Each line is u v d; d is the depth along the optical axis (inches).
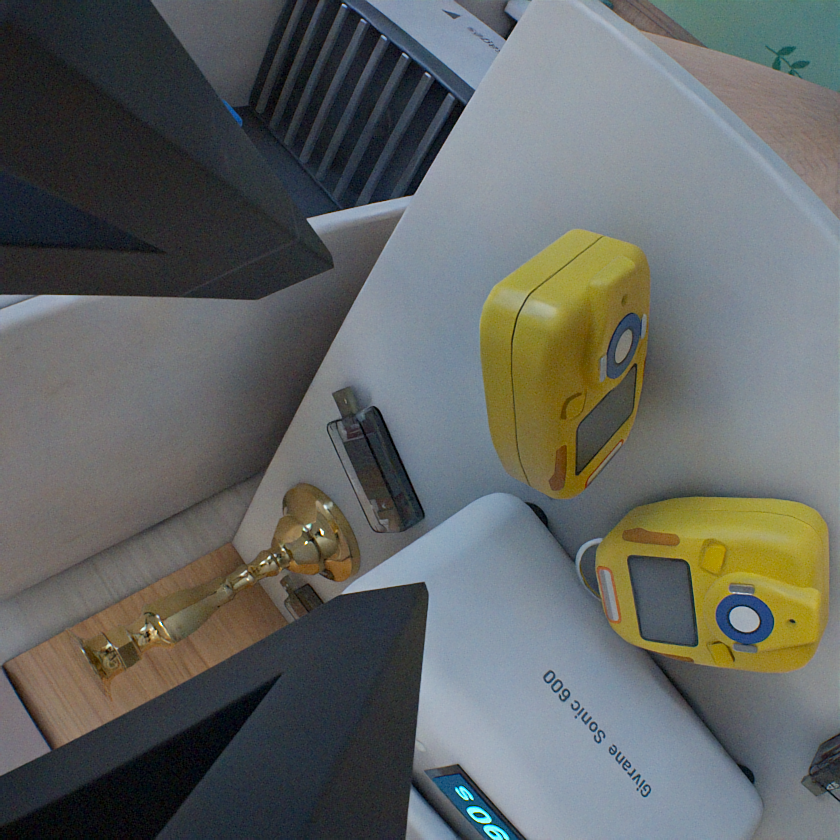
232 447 19.53
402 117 19.39
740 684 9.66
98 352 11.20
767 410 7.96
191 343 13.25
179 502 20.29
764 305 7.50
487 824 8.37
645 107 7.55
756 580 7.29
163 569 20.57
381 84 20.62
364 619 2.38
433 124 18.73
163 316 11.77
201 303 12.31
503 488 11.86
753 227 7.23
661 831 8.27
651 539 8.29
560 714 8.84
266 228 2.15
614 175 8.24
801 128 12.09
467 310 10.90
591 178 8.49
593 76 7.83
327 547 15.91
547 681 9.05
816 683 8.60
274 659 2.20
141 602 19.19
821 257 6.76
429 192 10.49
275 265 2.49
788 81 16.12
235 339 14.38
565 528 11.18
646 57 7.27
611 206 8.46
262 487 18.41
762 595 7.23
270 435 20.85
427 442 12.81
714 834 8.54
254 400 17.80
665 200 7.90
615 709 9.23
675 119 7.35
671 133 7.47
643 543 8.39
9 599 17.56
